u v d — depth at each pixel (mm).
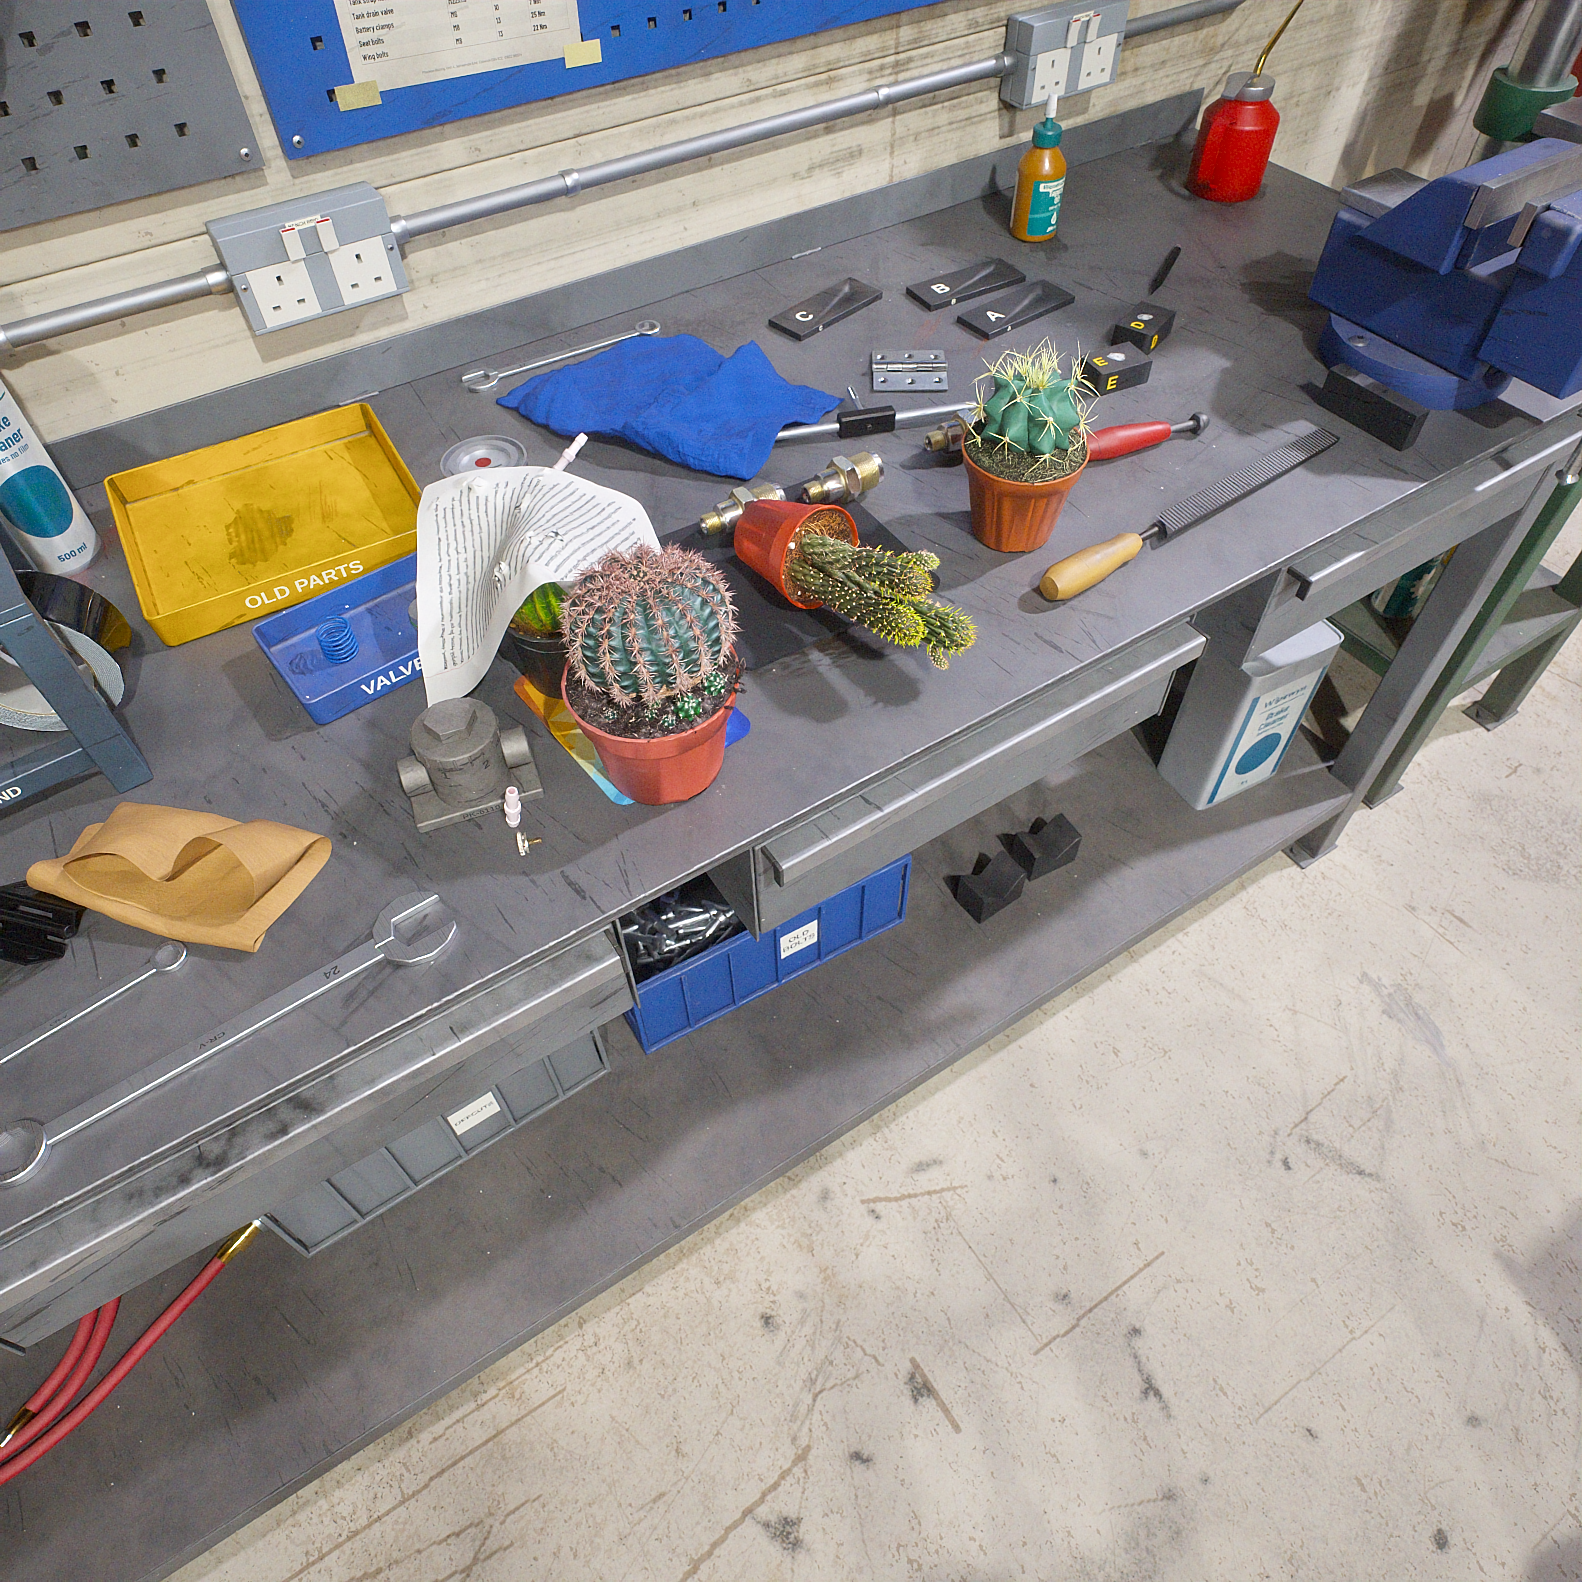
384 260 1011
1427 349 1061
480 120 1022
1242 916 1765
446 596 866
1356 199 1071
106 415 1012
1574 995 1667
